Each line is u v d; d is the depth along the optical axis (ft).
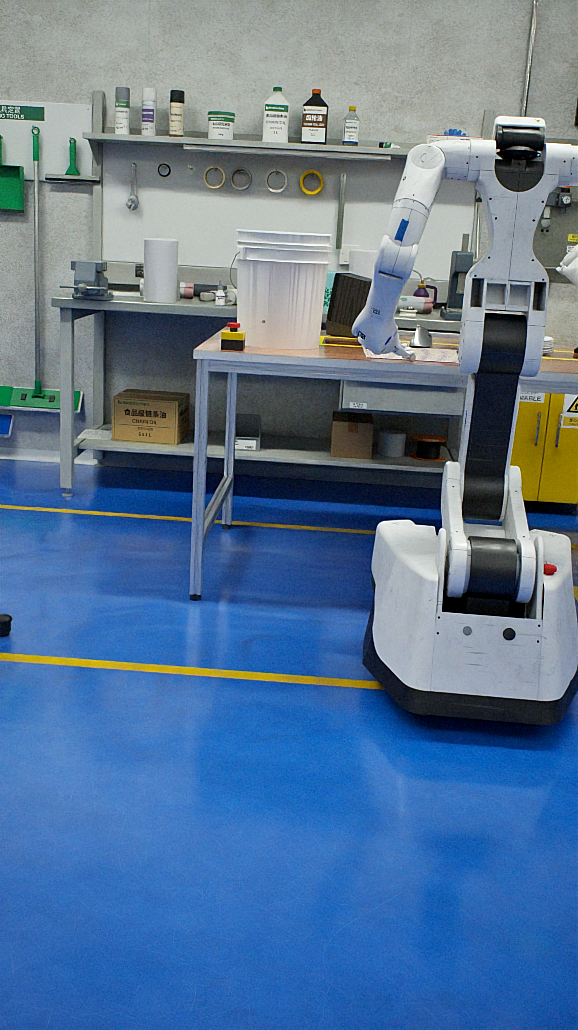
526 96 14.716
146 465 16.636
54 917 5.855
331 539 13.317
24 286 16.025
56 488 15.047
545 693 8.075
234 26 14.844
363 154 14.497
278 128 14.702
